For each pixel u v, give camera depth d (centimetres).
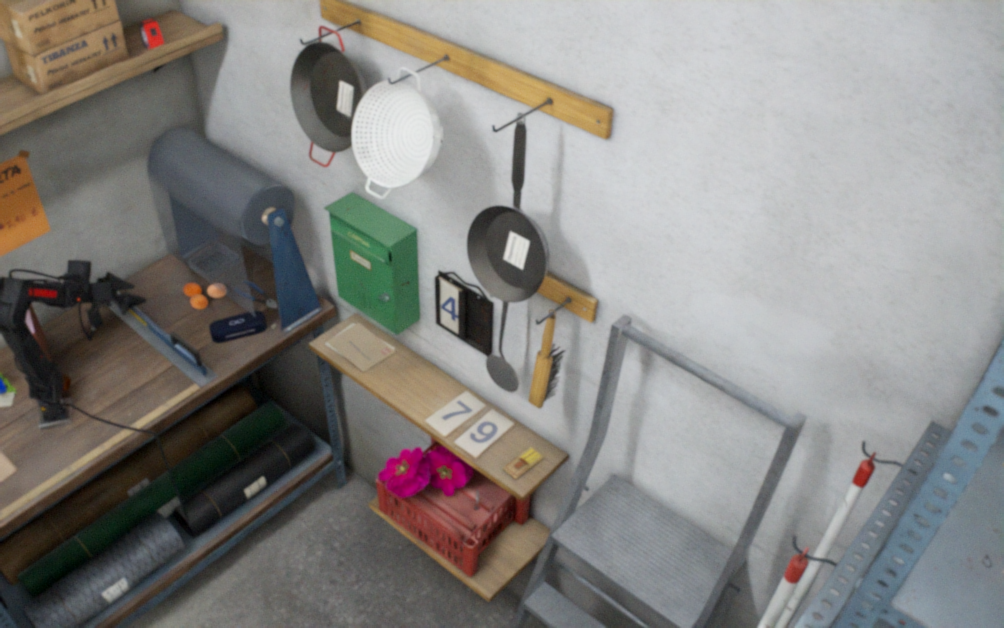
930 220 125.7
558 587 263.5
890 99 120.6
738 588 183.4
